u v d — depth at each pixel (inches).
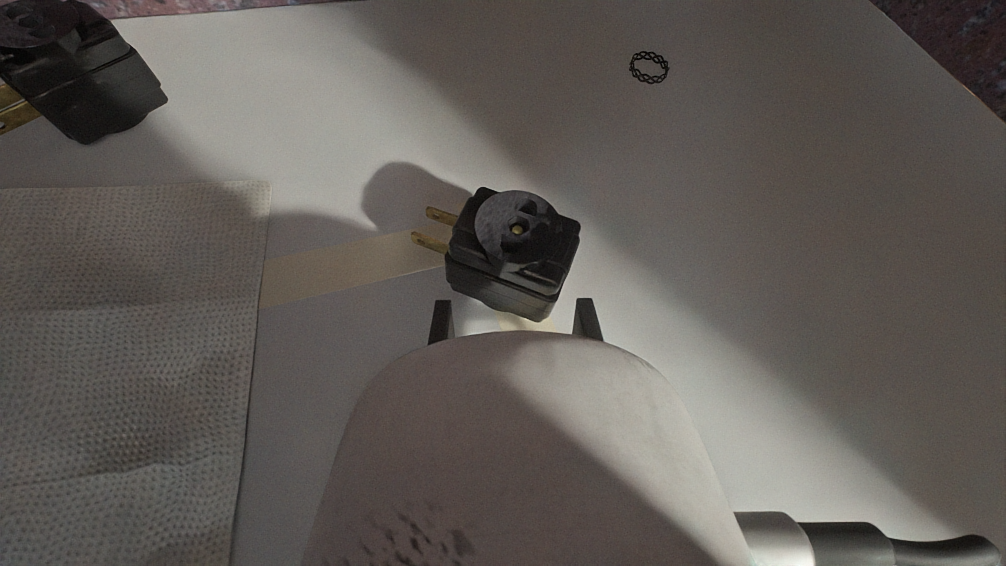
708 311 6.55
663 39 9.56
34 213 6.10
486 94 8.22
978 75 9.59
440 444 2.50
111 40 6.15
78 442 4.91
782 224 7.47
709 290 6.72
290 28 8.50
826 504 5.45
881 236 7.57
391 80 8.13
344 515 2.43
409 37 8.74
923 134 8.93
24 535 4.47
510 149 7.64
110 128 6.78
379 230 6.62
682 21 9.94
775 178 7.96
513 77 8.51
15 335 5.30
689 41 9.62
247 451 5.08
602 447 2.46
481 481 2.27
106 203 6.33
